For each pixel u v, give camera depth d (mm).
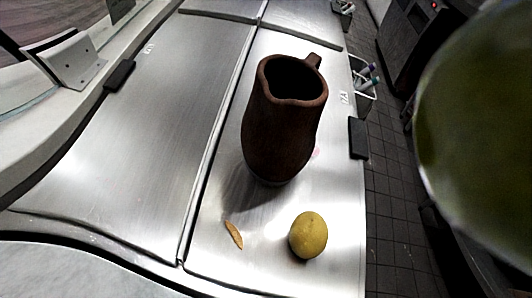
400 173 1692
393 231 1413
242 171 435
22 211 327
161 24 728
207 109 498
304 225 329
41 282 272
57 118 407
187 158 430
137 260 341
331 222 408
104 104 464
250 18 743
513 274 1094
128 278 288
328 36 764
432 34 1667
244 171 436
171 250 340
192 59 581
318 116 319
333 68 657
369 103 790
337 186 450
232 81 546
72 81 455
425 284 1242
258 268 350
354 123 534
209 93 524
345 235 398
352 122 534
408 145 1885
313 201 425
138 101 483
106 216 341
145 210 364
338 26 834
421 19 1780
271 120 309
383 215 1470
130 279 288
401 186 1626
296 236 330
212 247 356
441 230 1469
